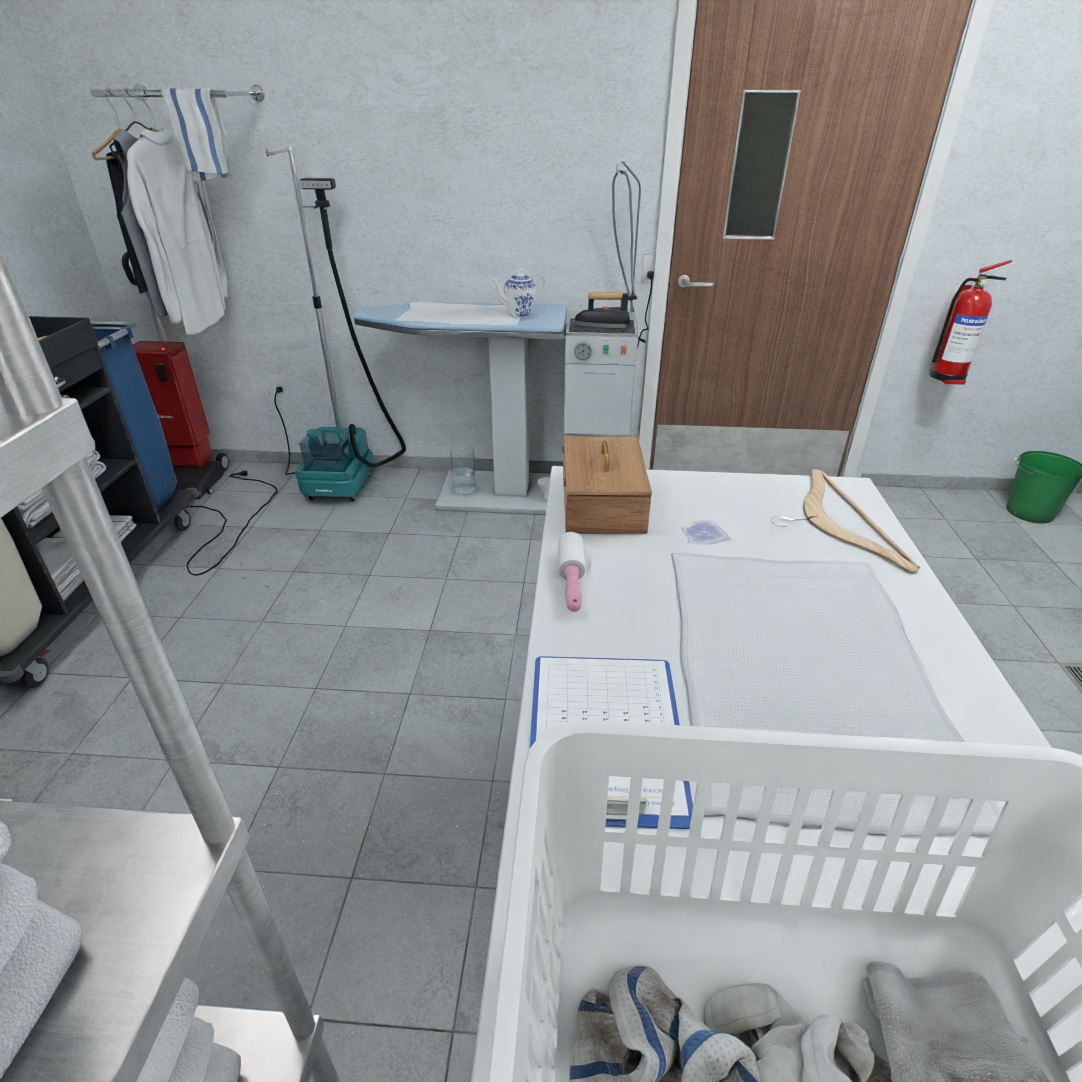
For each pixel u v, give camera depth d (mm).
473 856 1860
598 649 1196
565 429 3095
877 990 713
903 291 3047
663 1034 665
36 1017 430
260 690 2365
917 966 762
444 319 2931
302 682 2397
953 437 3424
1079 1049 654
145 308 3356
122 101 2871
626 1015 675
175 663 2473
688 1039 649
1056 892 705
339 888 1785
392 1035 1510
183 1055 624
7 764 2104
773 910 804
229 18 2686
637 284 3128
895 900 830
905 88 2653
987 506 3419
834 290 3079
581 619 1263
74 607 2473
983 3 2486
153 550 3068
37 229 2881
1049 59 2574
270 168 2971
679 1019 670
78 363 2441
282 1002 692
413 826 1934
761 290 3102
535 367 3379
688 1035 652
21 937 417
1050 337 3126
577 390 2989
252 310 3323
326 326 3341
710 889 802
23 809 565
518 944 526
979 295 2911
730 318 3180
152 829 550
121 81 2831
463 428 3590
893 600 1313
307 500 3441
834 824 735
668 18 2588
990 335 3140
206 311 3040
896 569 1398
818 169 2824
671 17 2586
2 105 2686
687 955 771
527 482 3441
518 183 2934
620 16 2595
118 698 2331
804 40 2593
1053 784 686
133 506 2907
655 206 2945
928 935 790
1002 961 762
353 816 1960
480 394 3478
